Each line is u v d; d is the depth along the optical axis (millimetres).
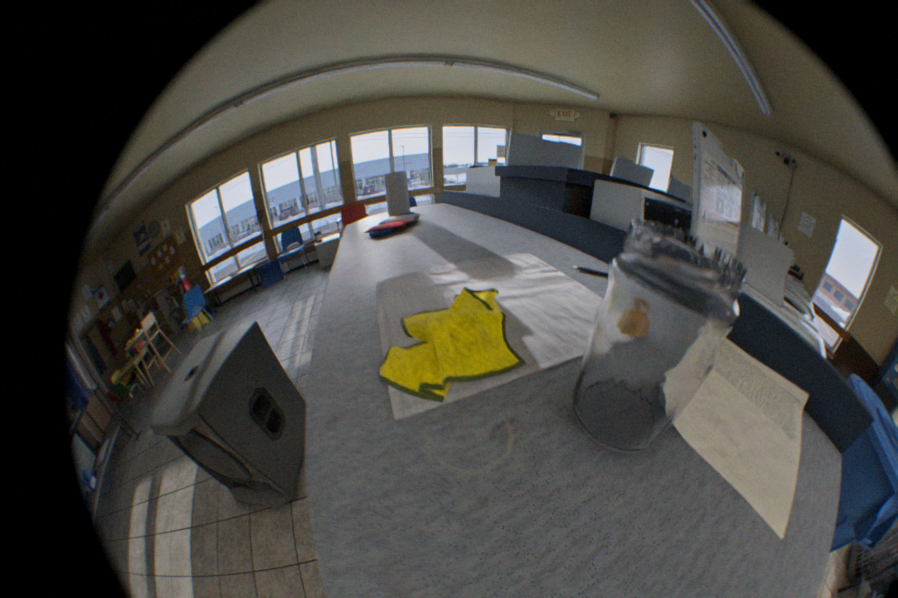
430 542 139
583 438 203
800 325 439
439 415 217
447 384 234
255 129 1296
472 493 167
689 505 152
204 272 2103
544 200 627
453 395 233
